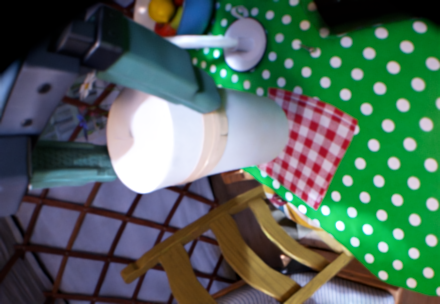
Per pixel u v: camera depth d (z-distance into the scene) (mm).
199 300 704
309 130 324
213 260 2224
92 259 1467
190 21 212
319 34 189
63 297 1406
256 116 146
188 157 120
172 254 734
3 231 898
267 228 813
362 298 952
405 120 209
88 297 1543
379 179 296
